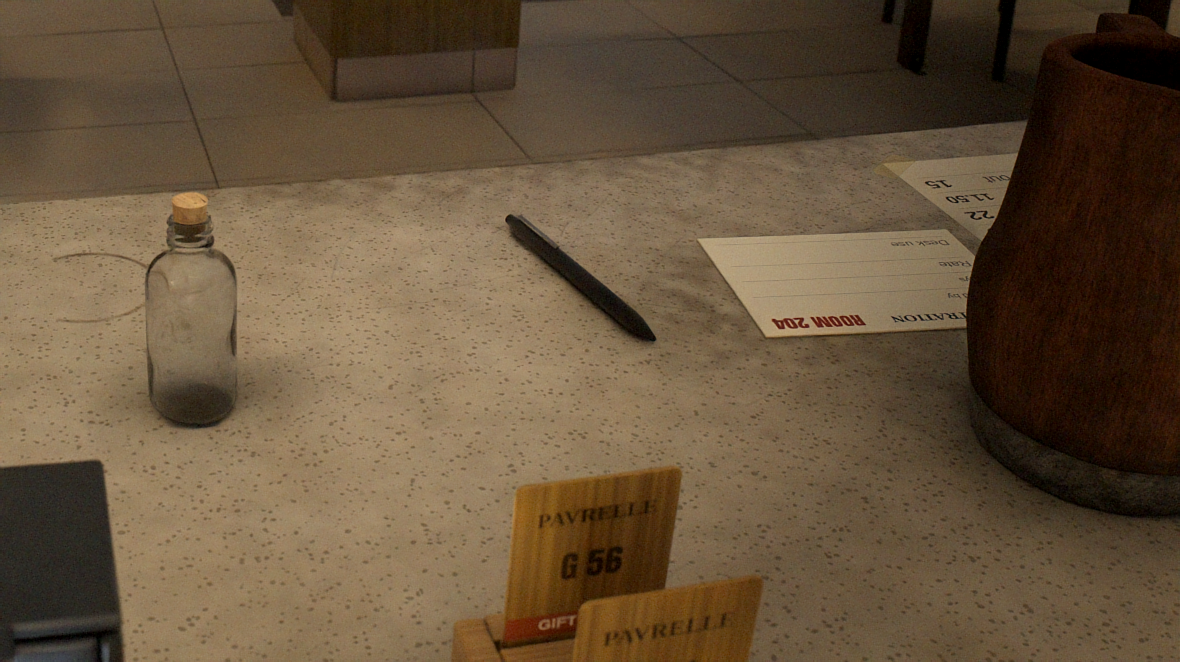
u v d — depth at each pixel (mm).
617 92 3027
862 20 3465
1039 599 466
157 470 567
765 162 845
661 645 364
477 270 725
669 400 604
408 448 577
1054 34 3328
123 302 701
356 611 483
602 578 420
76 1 3740
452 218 784
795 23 3453
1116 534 495
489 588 492
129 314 690
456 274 722
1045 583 473
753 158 851
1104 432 493
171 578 503
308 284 716
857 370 619
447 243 755
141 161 2726
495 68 3032
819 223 763
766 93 2998
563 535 412
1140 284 475
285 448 580
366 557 512
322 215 792
